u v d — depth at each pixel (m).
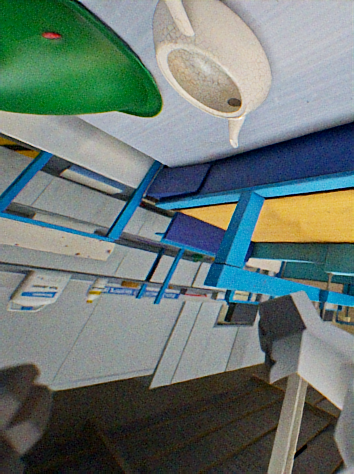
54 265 2.472
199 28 0.207
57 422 4.796
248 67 0.241
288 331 0.055
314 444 6.352
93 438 4.826
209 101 0.301
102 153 0.527
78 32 0.270
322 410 7.655
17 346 2.246
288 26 0.247
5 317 2.190
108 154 0.537
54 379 2.447
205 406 7.206
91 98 0.311
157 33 0.210
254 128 0.413
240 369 8.969
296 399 3.211
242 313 0.884
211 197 0.481
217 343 4.114
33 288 1.358
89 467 4.415
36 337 2.350
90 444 4.787
